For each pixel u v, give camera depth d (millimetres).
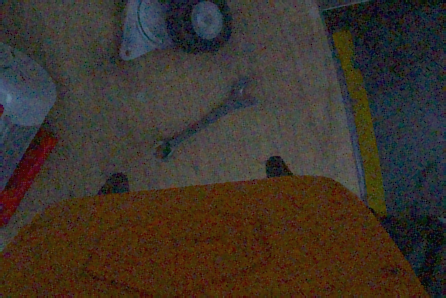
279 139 355
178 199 108
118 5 414
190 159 388
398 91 1059
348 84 1120
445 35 988
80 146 435
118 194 119
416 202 1043
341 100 333
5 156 376
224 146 375
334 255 68
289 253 71
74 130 438
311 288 59
